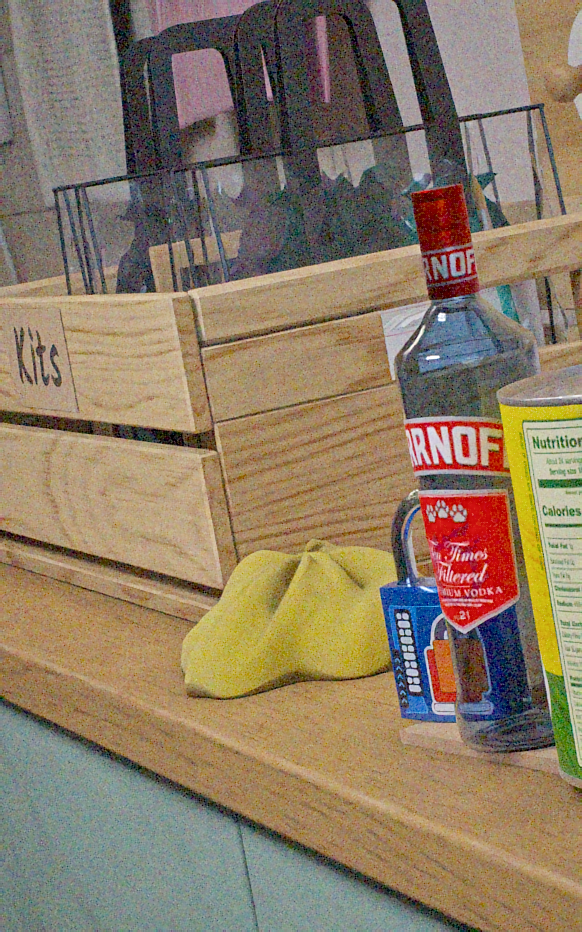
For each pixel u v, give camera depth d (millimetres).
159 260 1158
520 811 651
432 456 685
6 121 2363
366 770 719
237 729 798
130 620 1020
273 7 1097
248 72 1091
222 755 794
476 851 630
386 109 1117
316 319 961
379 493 974
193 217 1177
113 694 890
